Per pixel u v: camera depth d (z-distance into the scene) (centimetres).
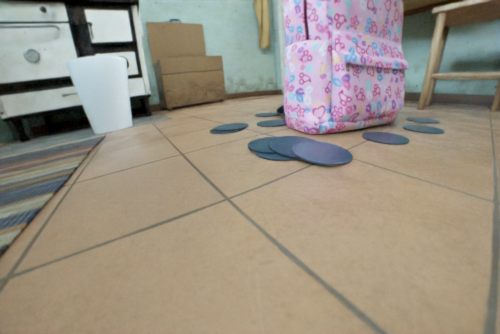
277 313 8.7
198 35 178.0
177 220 17.0
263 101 147.2
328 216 15.9
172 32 163.8
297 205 18.0
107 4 93.1
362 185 20.0
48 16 80.0
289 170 25.5
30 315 8.2
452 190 16.7
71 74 65.0
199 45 181.7
